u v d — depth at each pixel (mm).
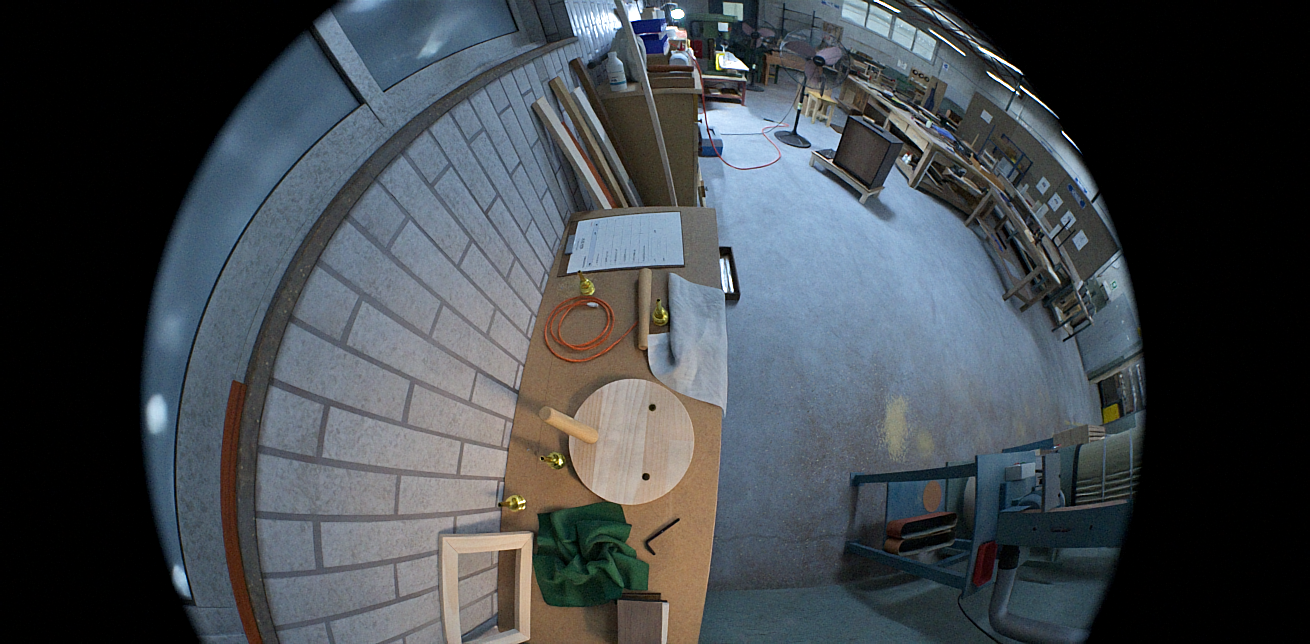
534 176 516
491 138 338
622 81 588
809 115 2091
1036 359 950
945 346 1200
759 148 1853
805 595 937
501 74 258
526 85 348
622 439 532
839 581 1000
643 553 490
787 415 1254
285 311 111
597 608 468
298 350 139
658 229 677
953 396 1117
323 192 140
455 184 306
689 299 608
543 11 261
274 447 112
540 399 593
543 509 532
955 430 1066
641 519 507
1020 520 219
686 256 646
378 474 255
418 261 288
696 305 605
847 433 1189
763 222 1575
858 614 663
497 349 517
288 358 127
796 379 1292
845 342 1305
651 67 663
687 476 518
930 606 513
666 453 516
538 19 289
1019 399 956
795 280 1434
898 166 1738
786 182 1683
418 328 316
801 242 1504
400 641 217
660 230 675
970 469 440
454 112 229
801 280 1430
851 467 1145
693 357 556
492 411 518
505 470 566
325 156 112
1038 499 203
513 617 474
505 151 390
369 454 243
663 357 582
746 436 1256
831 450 1182
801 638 604
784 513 1143
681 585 465
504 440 562
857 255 1440
